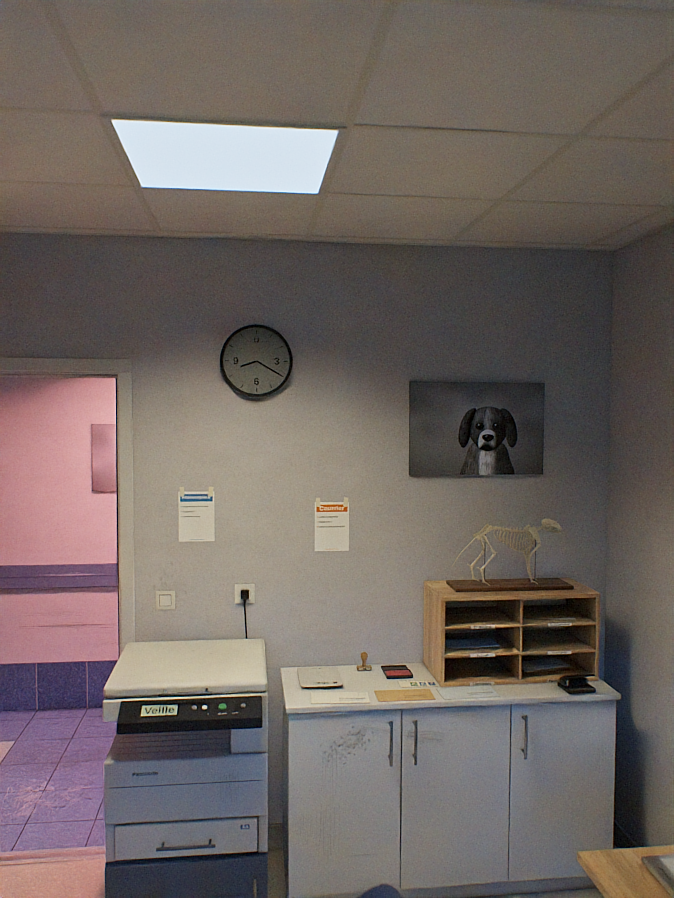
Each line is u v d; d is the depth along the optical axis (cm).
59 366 308.7
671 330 289.6
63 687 482.9
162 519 317.9
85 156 214.2
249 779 266.6
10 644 478.4
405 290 325.0
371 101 175.5
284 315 319.5
